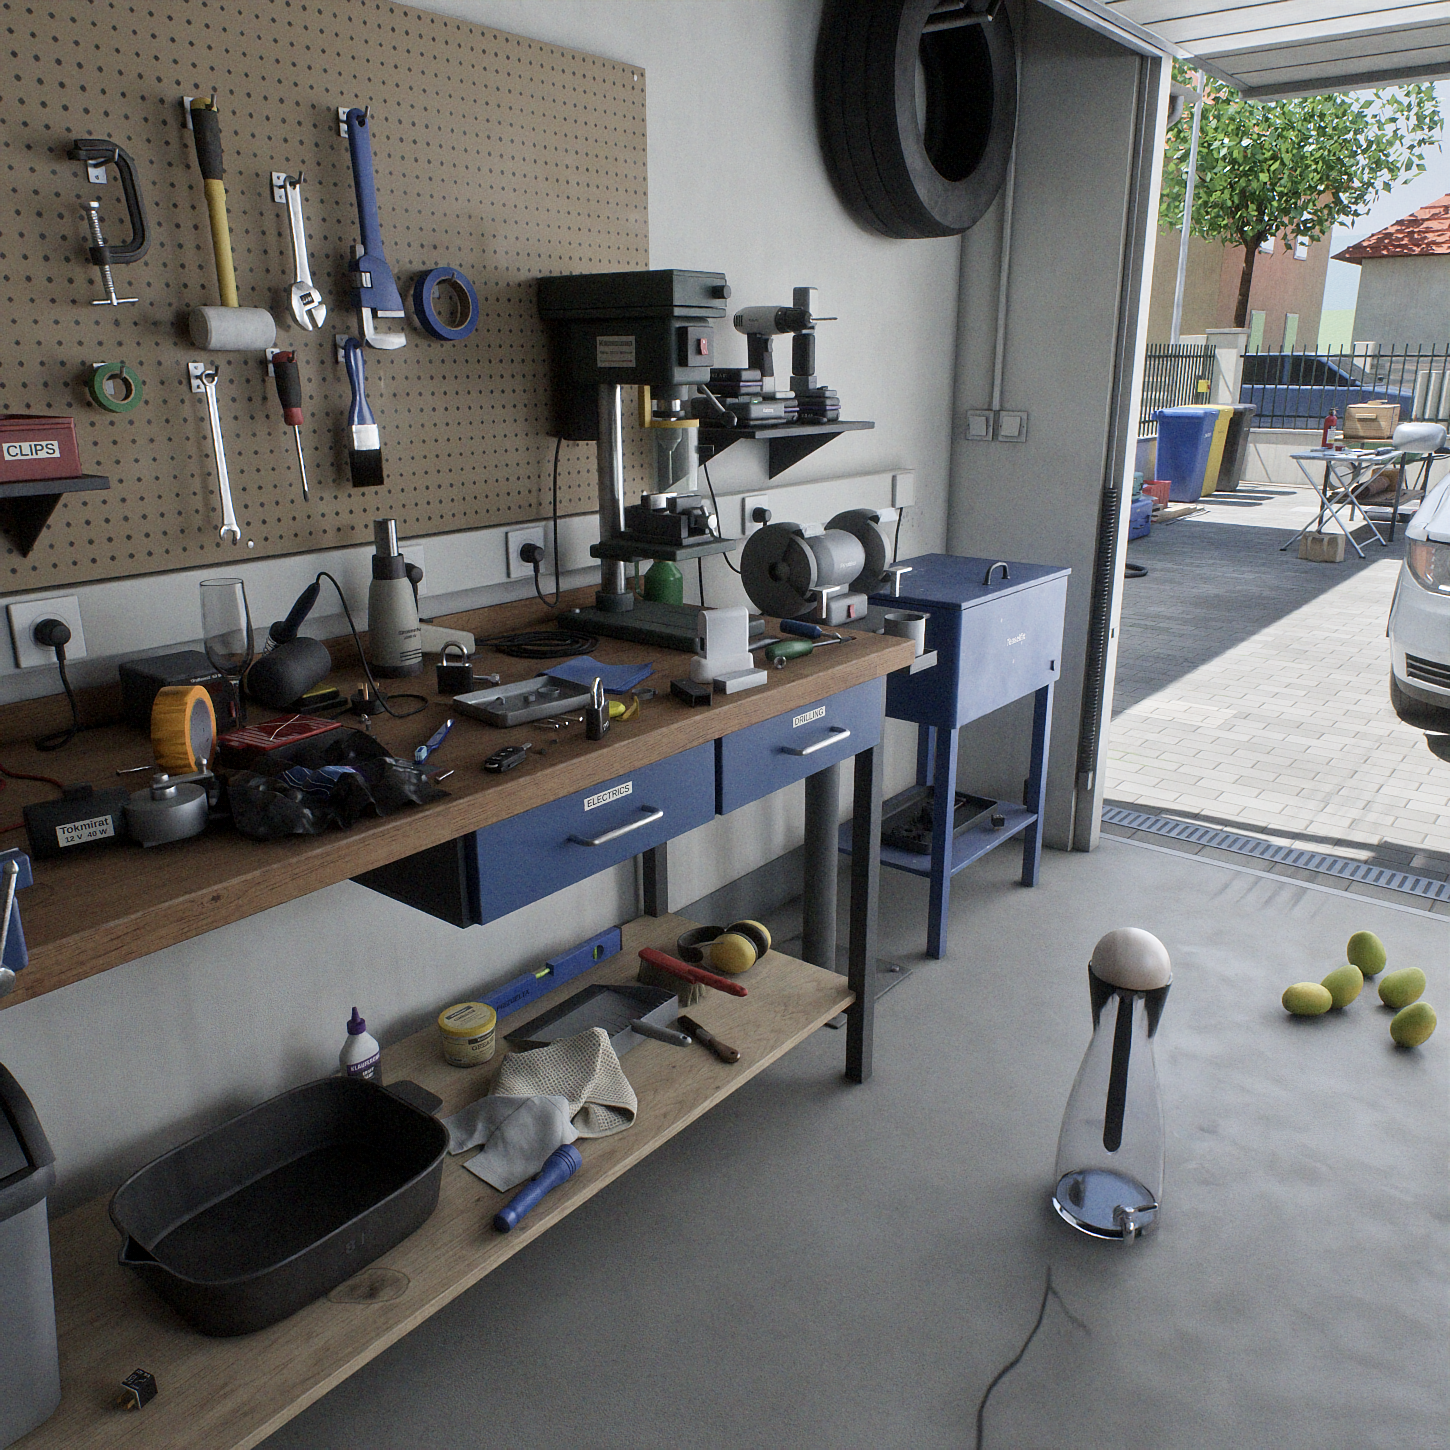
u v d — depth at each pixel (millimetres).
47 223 1501
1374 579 7752
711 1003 2303
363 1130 1883
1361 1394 1674
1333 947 2938
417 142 1889
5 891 892
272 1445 1599
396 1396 1674
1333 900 3191
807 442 2709
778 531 2370
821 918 2713
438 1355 1743
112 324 1582
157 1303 1575
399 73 1843
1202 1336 1774
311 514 1861
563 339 2144
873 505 3094
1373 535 9641
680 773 1710
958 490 3463
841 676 1979
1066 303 3147
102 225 1551
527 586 2271
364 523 1938
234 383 1727
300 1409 1434
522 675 1918
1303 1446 1595
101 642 1625
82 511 1595
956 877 3336
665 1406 1658
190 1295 1488
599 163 2190
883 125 2597
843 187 2823
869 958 2320
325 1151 1870
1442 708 4691
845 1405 1659
